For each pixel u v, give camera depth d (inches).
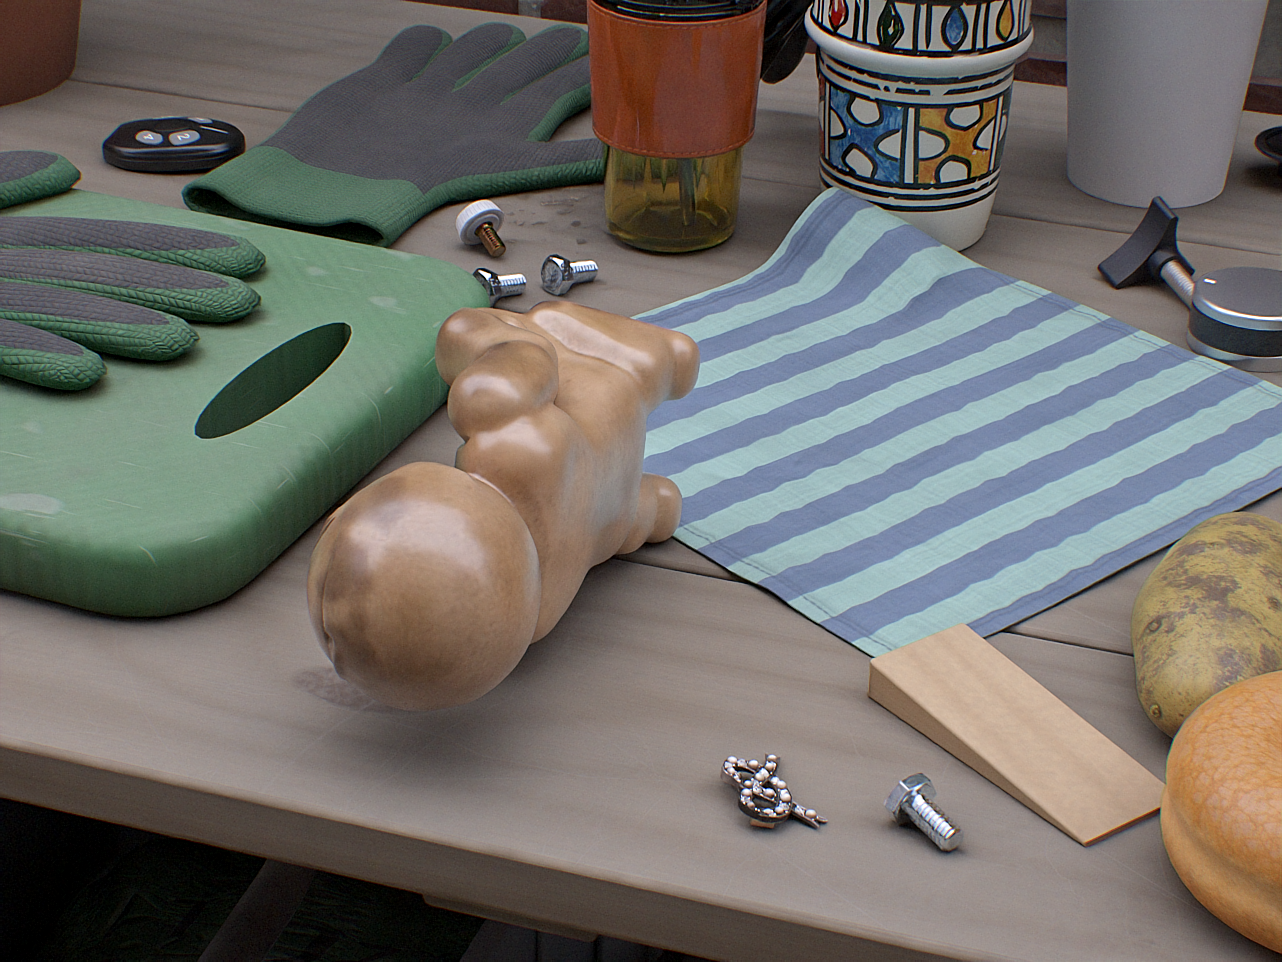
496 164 41.40
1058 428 34.61
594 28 38.11
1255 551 29.37
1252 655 27.98
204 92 44.97
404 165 41.39
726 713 28.85
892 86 38.03
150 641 29.90
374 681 26.86
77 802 28.24
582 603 30.79
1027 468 33.64
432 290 35.58
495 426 27.99
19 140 42.93
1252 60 40.77
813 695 29.19
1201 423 34.81
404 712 28.76
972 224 39.48
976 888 26.24
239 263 35.54
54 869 57.88
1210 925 25.79
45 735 28.25
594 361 30.28
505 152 41.73
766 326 37.26
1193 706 27.79
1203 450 34.15
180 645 29.84
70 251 35.08
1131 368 36.23
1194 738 25.98
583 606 30.73
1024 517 32.54
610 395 29.69
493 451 27.91
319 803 27.28
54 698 28.87
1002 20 37.70
